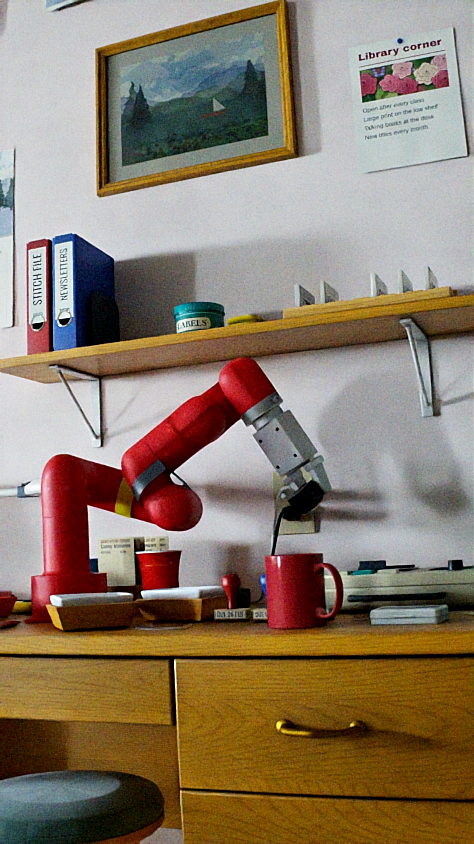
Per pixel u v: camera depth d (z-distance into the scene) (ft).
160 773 5.843
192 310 5.657
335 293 5.568
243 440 5.979
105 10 6.703
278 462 5.134
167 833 5.921
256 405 5.031
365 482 5.663
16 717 4.230
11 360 5.906
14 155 6.870
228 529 5.960
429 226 5.660
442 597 4.422
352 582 4.656
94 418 6.372
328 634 3.704
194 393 6.135
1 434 6.668
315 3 6.080
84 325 5.876
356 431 5.713
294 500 5.009
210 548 5.993
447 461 5.493
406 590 4.553
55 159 6.726
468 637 3.498
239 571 5.907
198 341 5.449
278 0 6.107
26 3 6.990
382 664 3.640
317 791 3.685
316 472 5.035
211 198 6.224
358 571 4.706
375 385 5.695
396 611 3.923
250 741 3.808
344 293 5.821
